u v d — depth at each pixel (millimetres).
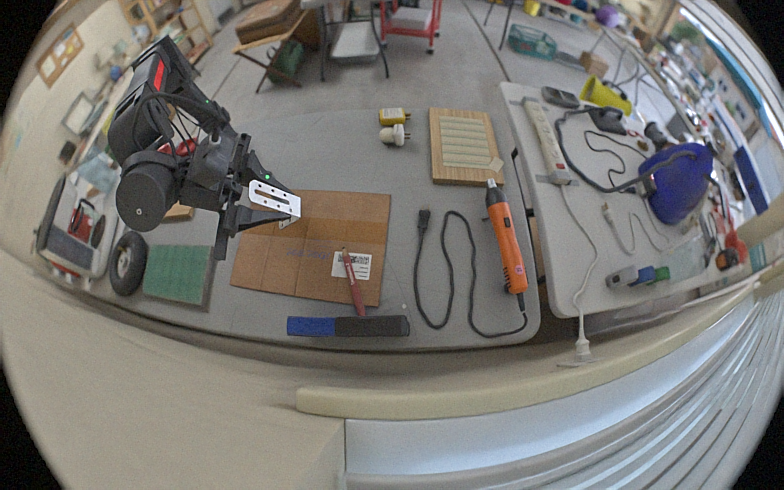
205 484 52
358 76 1822
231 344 786
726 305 194
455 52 1993
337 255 509
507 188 572
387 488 128
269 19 1199
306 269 499
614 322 1134
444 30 2188
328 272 497
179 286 463
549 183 581
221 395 187
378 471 168
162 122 184
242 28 1200
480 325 464
